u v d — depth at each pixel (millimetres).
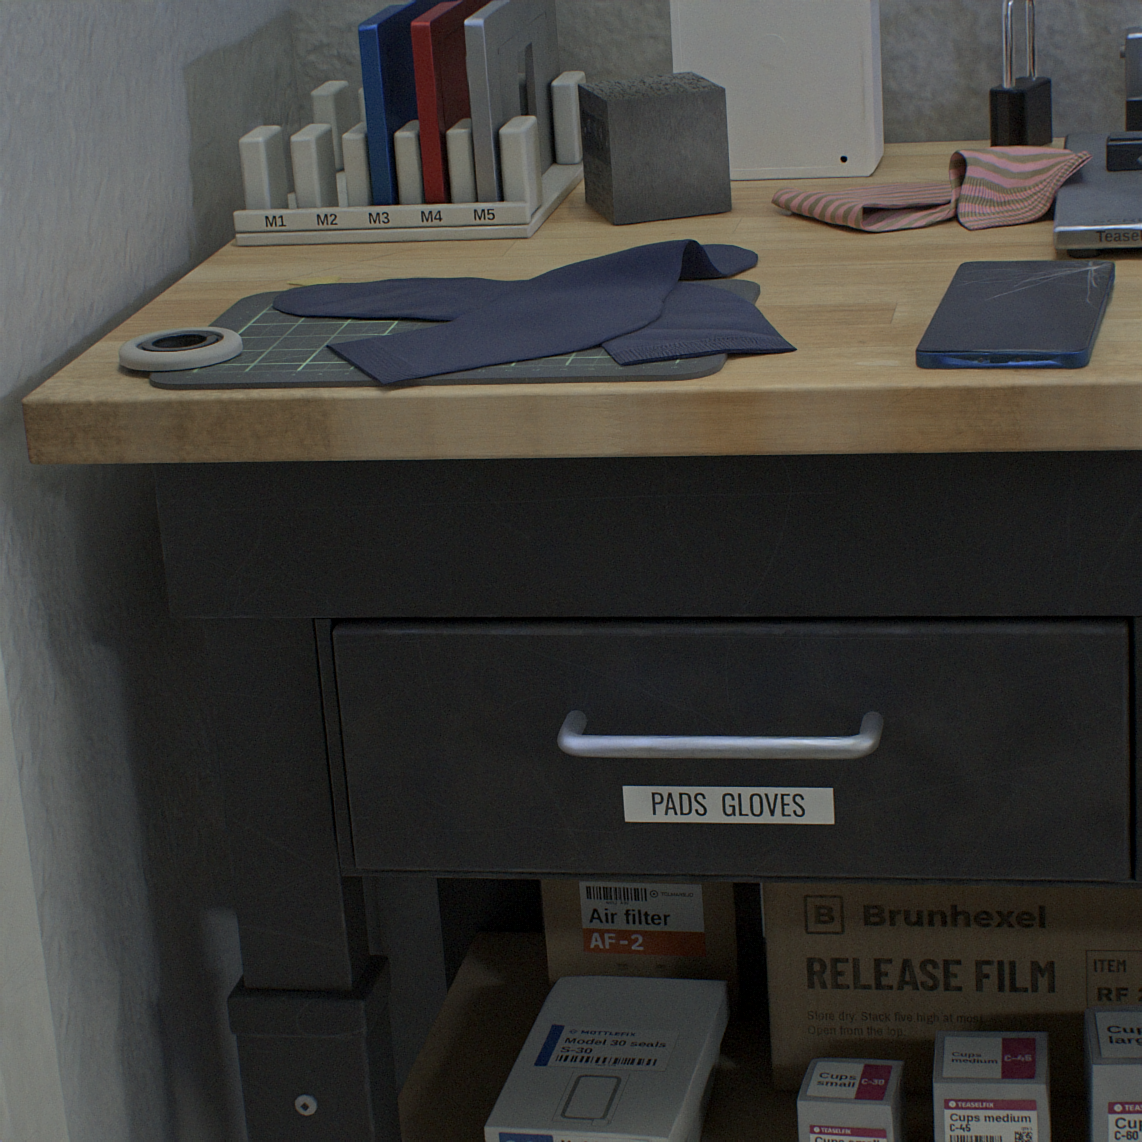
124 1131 1511
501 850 1379
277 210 1598
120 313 1512
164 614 1577
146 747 1548
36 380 1397
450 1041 1751
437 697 1360
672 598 1325
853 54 1653
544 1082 1596
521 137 1573
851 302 1387
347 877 1447
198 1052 1630
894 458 1284
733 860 1359
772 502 1301
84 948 1456
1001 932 1607
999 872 1335
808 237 1530
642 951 1743
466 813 1377
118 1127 1502
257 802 1431
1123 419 1230
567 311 1377
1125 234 1424
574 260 1517
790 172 1680
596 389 1271
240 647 1405
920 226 1531
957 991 1623
